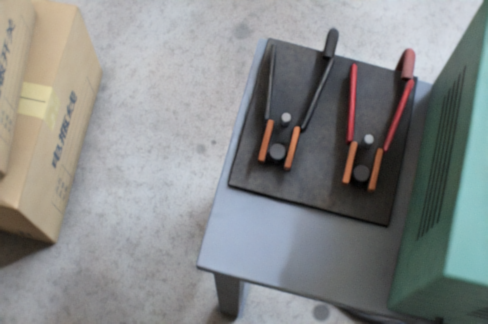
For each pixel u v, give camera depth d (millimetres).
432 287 580
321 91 783
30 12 1025
